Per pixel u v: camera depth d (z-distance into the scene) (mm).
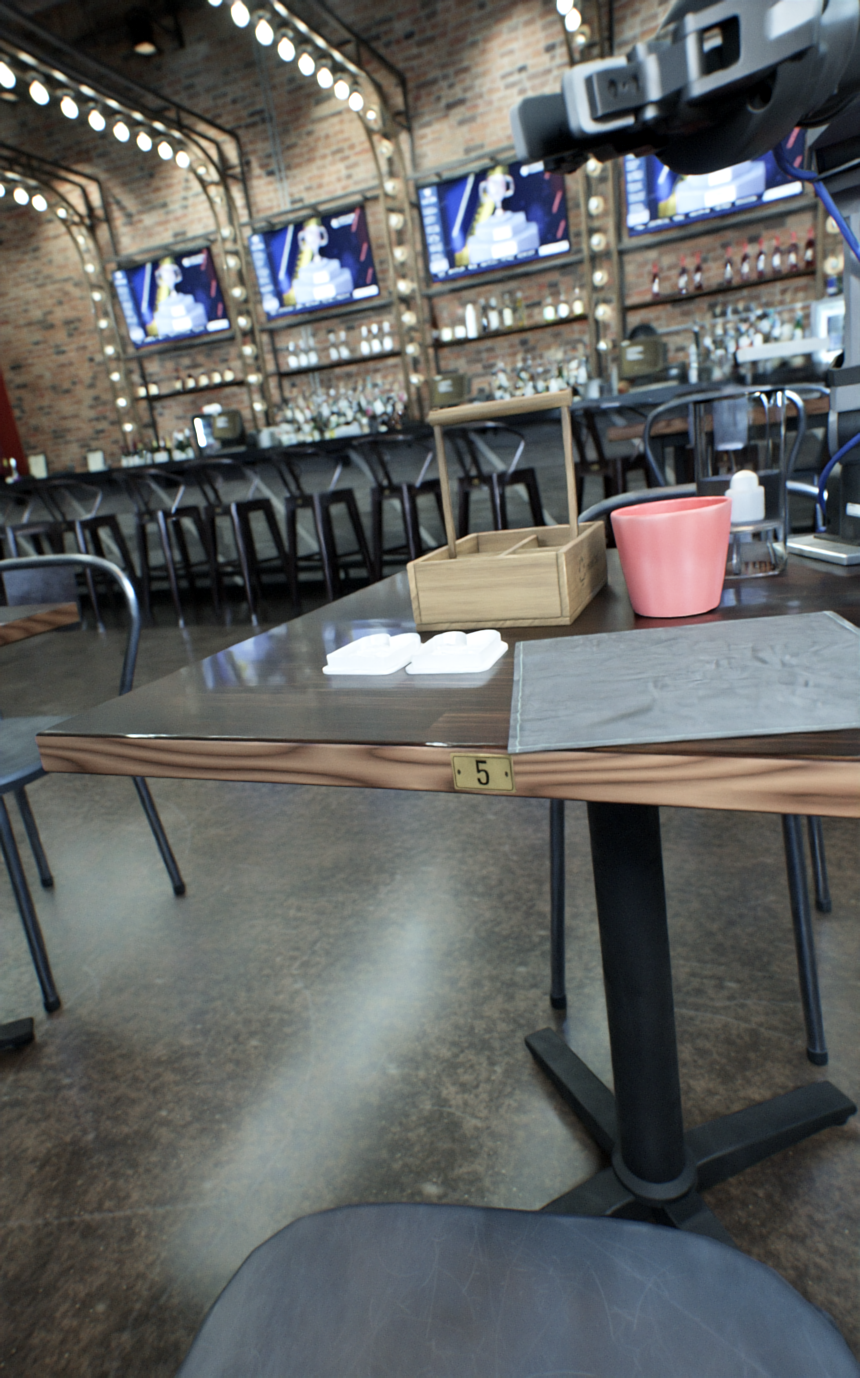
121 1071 1369
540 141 360
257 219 8325
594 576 870
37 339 10241
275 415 8934
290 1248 532
